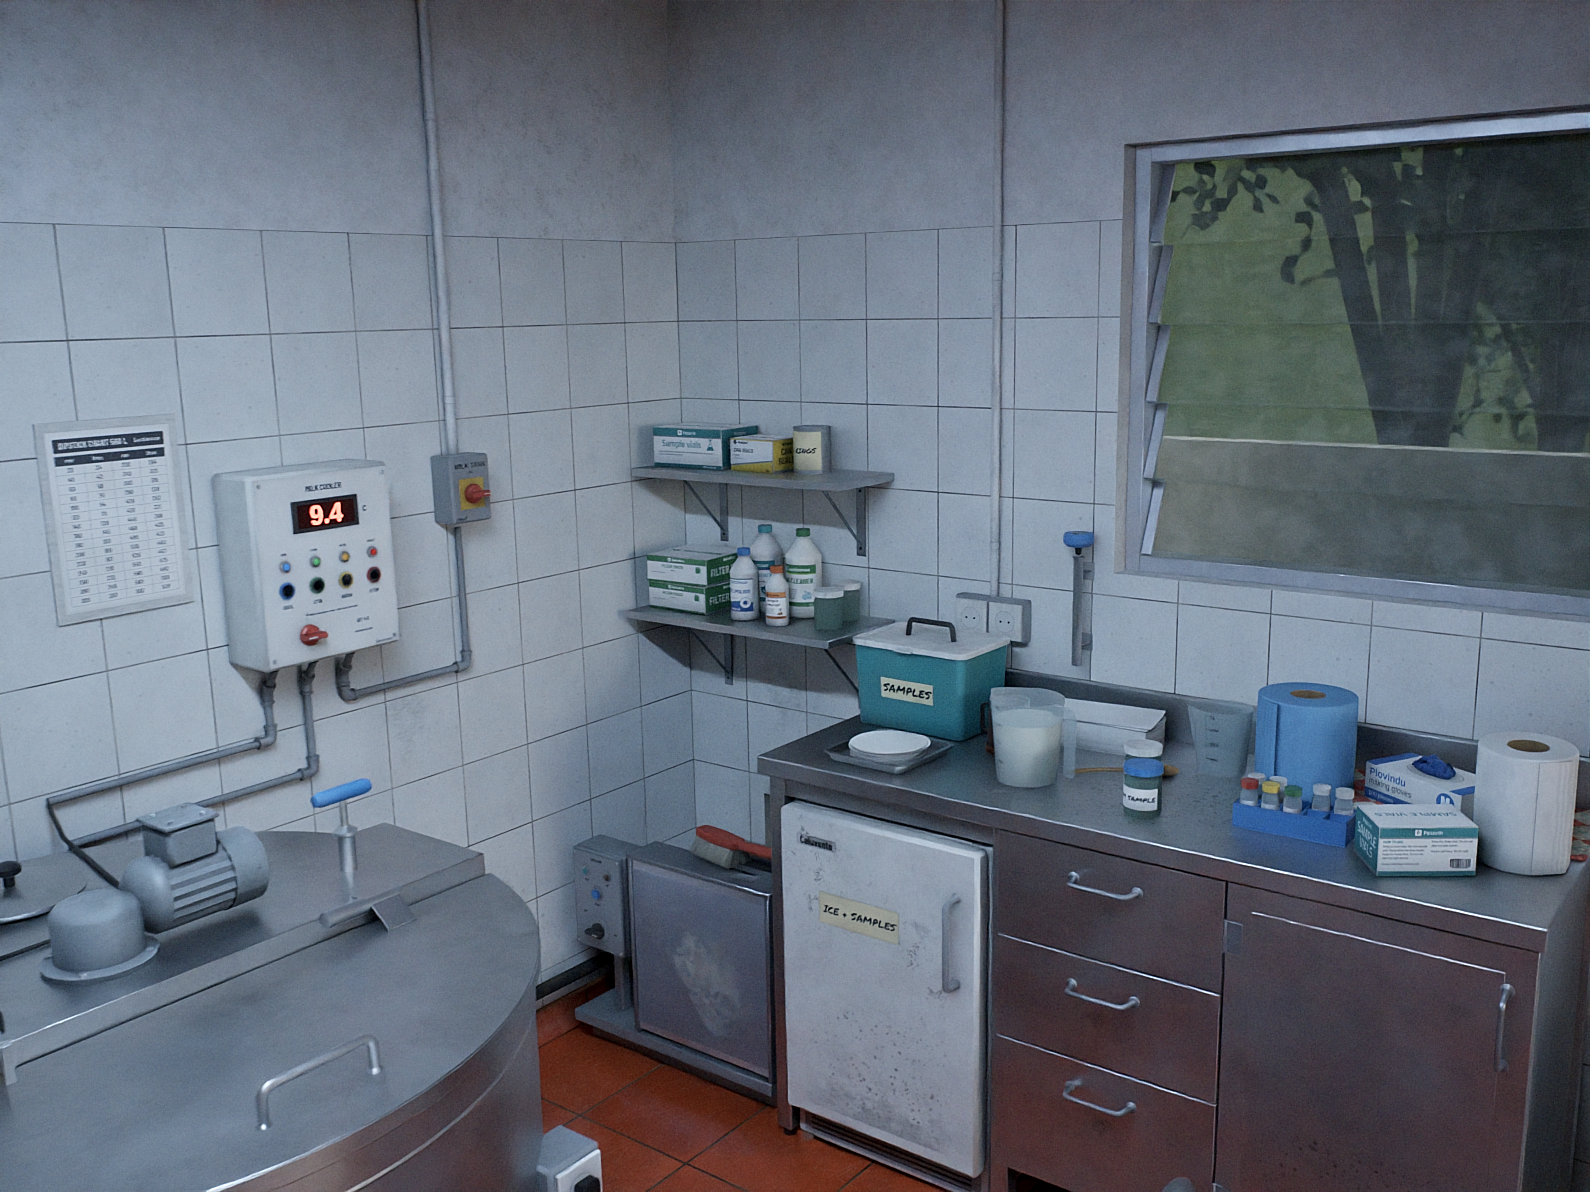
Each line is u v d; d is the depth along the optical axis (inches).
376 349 120.42
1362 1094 94.49
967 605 131.94
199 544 109.69
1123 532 125.15
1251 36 109.78
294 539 110.25
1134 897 101.61
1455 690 109.00
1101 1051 106.11
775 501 145.60
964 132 125.77
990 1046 113.99
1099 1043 106.09
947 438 132.14
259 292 111.40
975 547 132.34
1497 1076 89.08
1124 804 105.61
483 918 85.90
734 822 156.73
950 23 124.79
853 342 136.58
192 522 109.04
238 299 110.07
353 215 117.28
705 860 134.66
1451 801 100.65
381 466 115.85
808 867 119.55
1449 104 102.39
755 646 150.55
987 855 110.23
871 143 131.63
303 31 111.98
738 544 149.55
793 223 138.39
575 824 145.23
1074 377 123.47
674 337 149.11
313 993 76.85
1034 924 107.74
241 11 107.77
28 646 100.36
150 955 77.89
